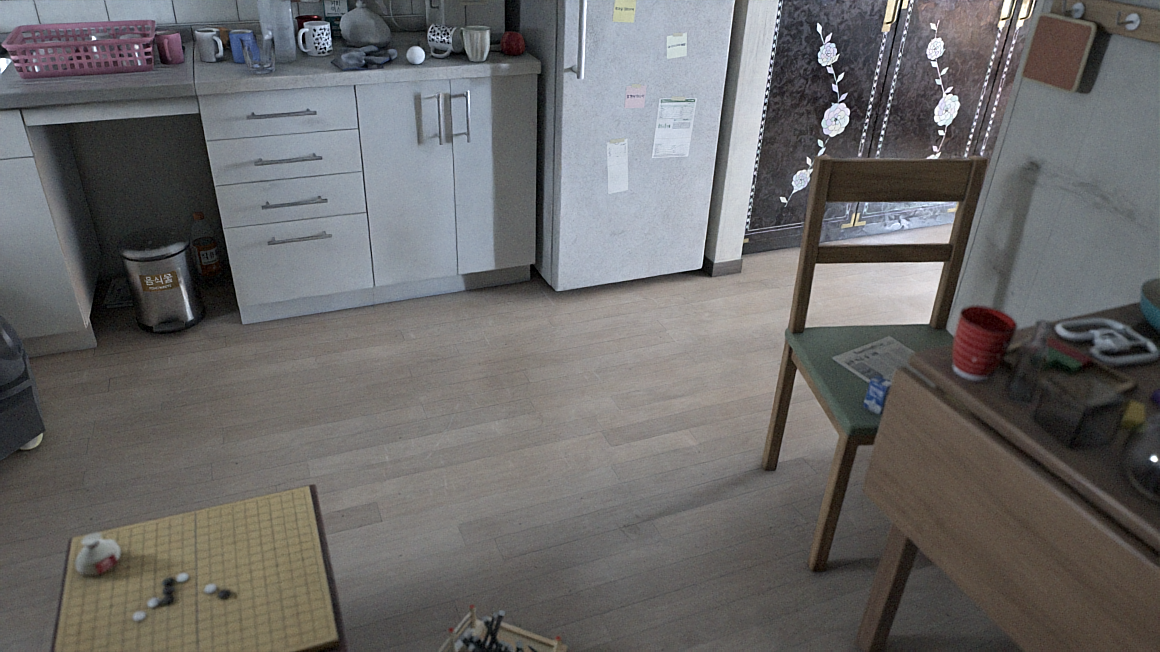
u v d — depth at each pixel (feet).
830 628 5.843
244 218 8.420
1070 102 5.938
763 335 9.399
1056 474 3.795
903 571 5.237
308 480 6.996
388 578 6.097
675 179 9.707
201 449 7.293
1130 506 3.515
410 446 7.443
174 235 8.775
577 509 6.813
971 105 11.323
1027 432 3.956
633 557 6.371
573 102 8.731
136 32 8.381
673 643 5.687
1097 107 5.754
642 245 9.988
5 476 6.883
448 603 5.917
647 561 6.341
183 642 4.536
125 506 6.636
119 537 5.195
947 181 6.177
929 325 6.790
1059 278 6.265
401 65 8.337
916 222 12.275
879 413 5.655
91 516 6.522
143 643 4.519
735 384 8.508
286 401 7.965
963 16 10.517
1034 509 3.839
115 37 8.324
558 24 8.368
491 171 9.227
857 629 5.843
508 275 10.225
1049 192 6.222
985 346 4.192
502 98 8.862
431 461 7.273
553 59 8.657
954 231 6.405
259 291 8.861
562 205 9.290
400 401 8.035
